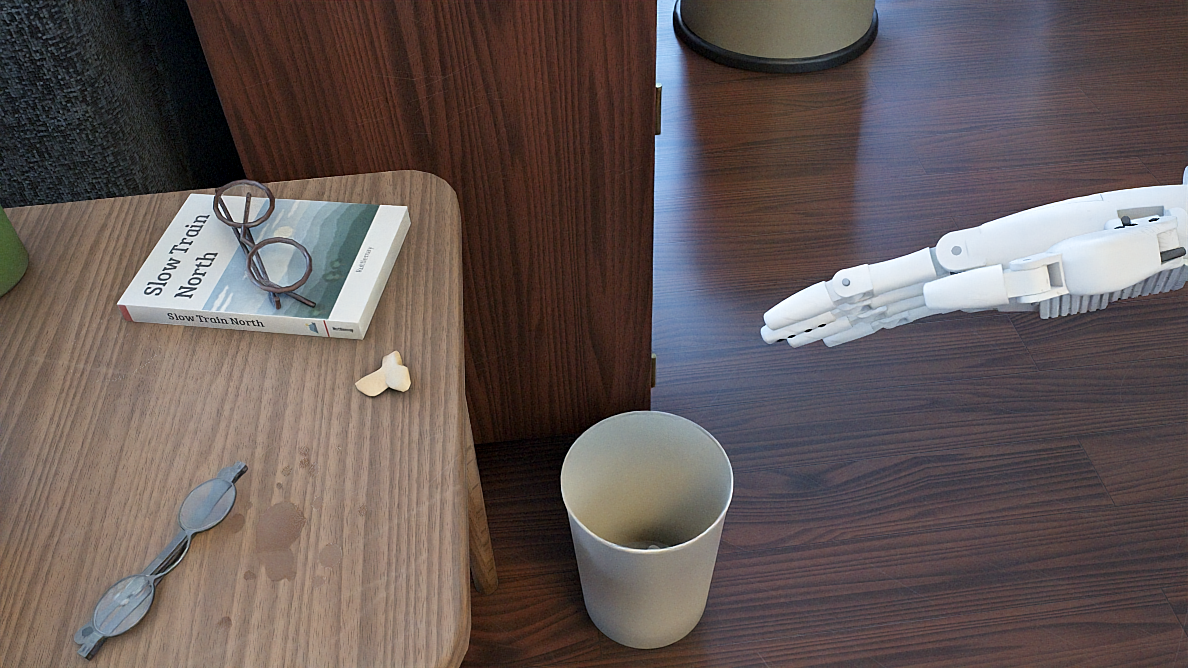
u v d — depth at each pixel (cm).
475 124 74.3
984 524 104.5
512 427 100.2
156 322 57.8
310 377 54.5
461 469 50.0
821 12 161.9
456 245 62.2
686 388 119.2
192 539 47.3
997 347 122.4
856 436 113.3
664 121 159.0
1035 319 125.6
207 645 43.4
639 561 82.3
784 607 98.5
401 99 72.1
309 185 66.9
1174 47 171.3
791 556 102.6
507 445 113.9
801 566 101.7
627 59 71.8
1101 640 94.8
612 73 72.5
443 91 72.0
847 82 165.7
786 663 94.4
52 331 57.7
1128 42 172.8
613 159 78.0
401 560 46.2
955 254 39.0
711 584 100.6
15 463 50.9
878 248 136.0
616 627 93.5
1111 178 145.6
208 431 52.0
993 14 180.8
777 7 160.9
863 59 170.7
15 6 67.5
